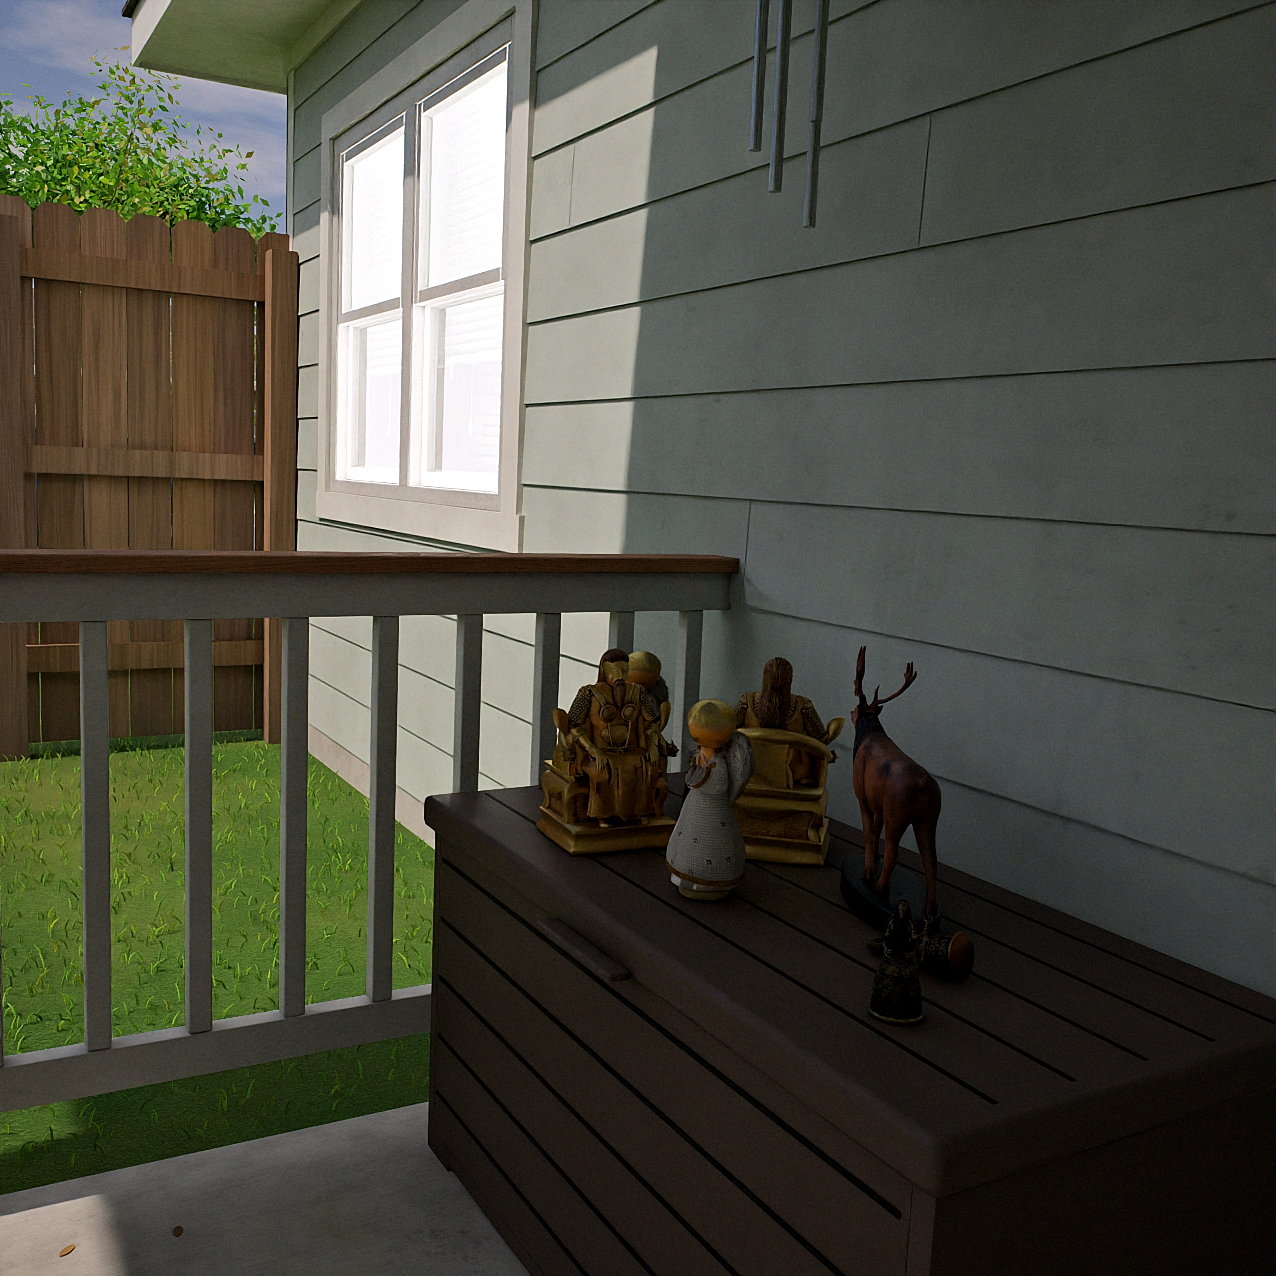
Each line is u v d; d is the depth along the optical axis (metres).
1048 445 1.540
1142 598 1.428
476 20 2.985
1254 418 1.305
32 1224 1.691
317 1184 1.815
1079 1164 1.040
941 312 1.693
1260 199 1.294
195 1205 1.751
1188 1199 1.124
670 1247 1.305
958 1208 0.974
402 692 3.606
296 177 4.431
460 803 1.823
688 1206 1.271
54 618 1.630
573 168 2.608
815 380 1.927
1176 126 1.374
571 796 1.620
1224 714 1.345
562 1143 1.520
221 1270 1.613
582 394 2.592
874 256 1.805
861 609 1.848
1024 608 1.579
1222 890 1.352
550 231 2.699
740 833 1.458
